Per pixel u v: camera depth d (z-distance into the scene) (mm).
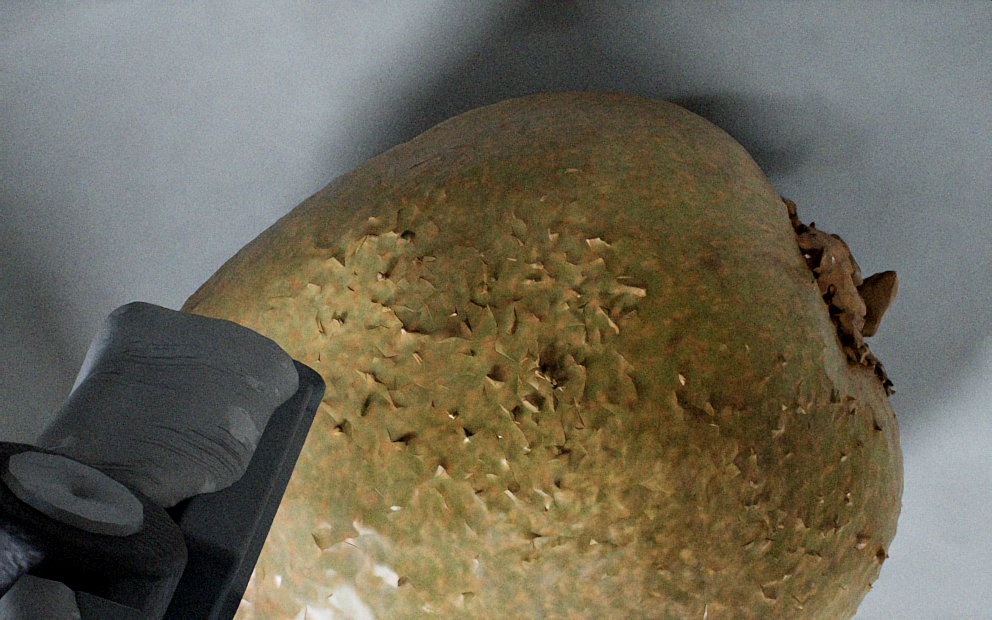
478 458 181
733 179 192
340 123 218
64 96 218
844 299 199
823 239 200
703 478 184
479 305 184
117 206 221
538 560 183
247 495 142
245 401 153
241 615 187
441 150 194
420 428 182
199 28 216
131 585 125
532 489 181
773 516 187
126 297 224
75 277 223
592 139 190
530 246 185
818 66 215
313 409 166
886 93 215
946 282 220
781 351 187
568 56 216
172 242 222
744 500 185
